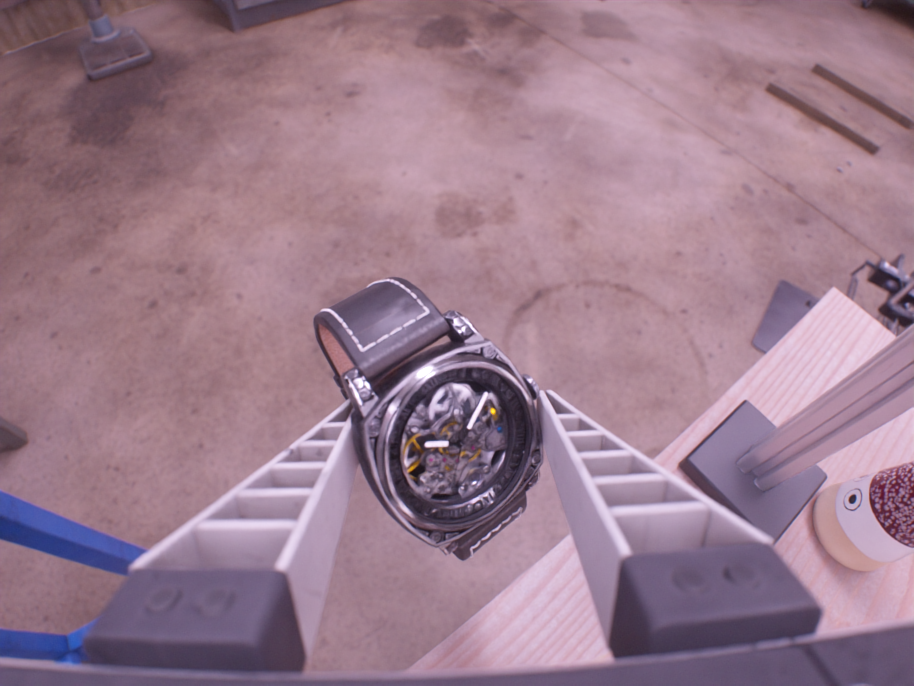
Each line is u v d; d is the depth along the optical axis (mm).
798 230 1713
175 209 1649
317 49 2307
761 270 1589
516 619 216
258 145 1858
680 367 1364
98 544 621
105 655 54
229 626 55
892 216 1802
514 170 1816
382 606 1010
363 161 1816
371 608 1007
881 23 3069
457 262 1549
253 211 1650
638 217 1702
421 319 112
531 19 2581
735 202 1779
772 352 301
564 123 2008
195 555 75
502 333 1406
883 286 1119
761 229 1703
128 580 62
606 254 1594
